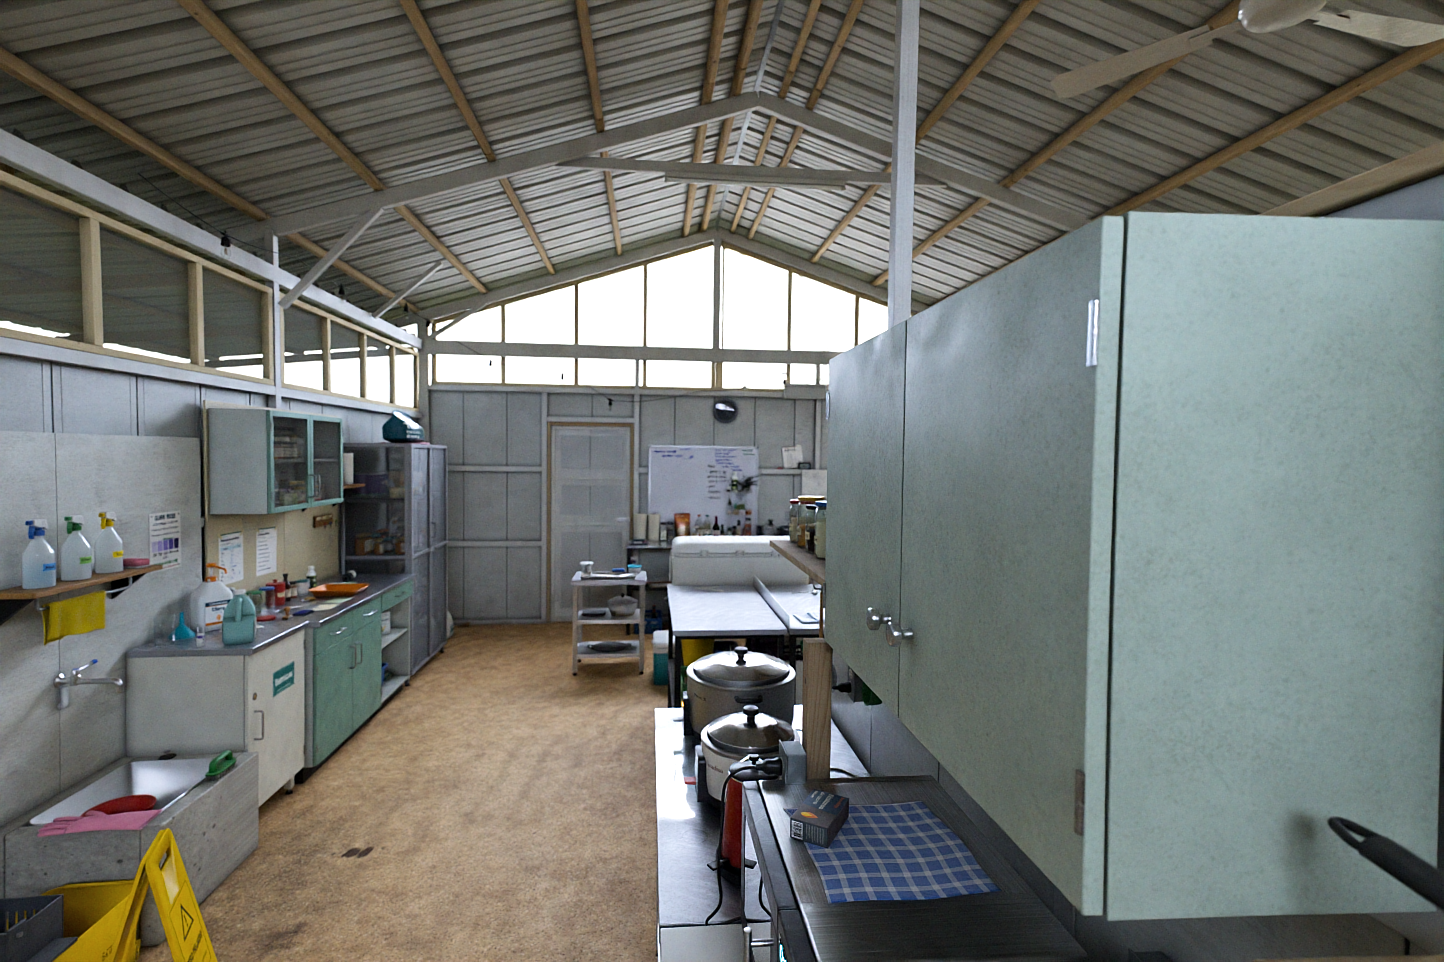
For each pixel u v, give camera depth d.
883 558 1.021
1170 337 0.542
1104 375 0.541
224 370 3.887
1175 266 0.540
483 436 7.170
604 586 7.373
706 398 7.378
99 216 2.982
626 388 7.280
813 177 4.649
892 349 0.991
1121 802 0.553
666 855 1.596
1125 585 0.547
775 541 2.454
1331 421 0.558
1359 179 0.643
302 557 4.637
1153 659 0.551
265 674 3.307
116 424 3.128
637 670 5.725
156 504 3.287
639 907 2.757
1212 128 3.733
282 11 2.836
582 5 3.217
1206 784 0.560
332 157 3.961
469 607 7.224
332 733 3.939
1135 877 0.557
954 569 0.784
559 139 4.532
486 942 2.561
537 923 2.662
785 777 1.340
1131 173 4.271
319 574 4.875
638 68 4.004
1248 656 0.559
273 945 2.552
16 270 3.973
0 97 2.873
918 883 1.035
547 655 6.123
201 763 3.075
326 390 5.019
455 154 4.332
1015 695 0.654
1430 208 0.598
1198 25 3.112
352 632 4.181
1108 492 0.545
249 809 3.091
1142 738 0.553
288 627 3.531
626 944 2.553
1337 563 0.563
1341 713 0.568
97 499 2.947
